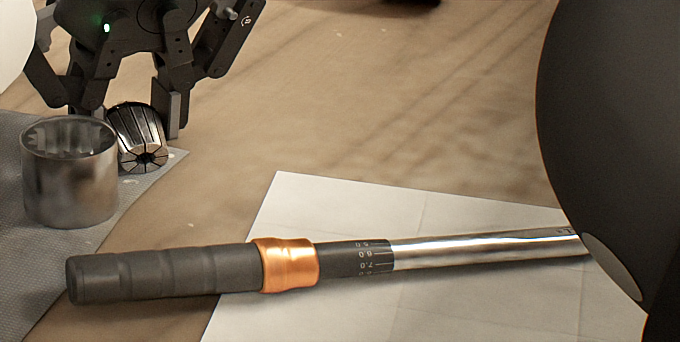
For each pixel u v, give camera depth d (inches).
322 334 25.12
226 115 32.30
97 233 28.07
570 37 11.26
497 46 35.13
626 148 10.49
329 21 36.59
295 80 33.74
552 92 11.45
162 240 27.90
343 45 35.34
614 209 10.78
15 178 29.98
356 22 36.50
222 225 28.33
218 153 30.81
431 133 31.40
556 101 11.35
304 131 31.59
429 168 30.10
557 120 11.34
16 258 27.36
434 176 29.81
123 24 28.14
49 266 27.10
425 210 28.59
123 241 27.89
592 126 10.81
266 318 25.56
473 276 26.57
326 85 33.49
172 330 25.37
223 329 25.30
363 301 25.95
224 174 30.04
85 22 28.21
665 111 10.24
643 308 11.49
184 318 25.68
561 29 11.50
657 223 10.40
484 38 35.54
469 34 35.76
